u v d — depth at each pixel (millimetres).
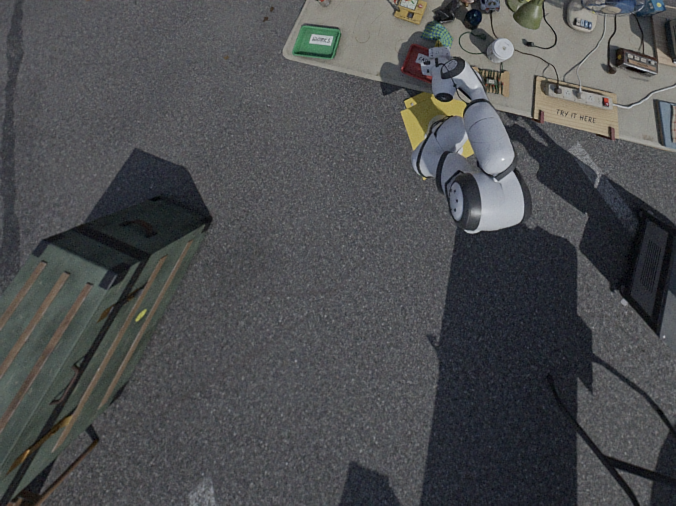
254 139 1648
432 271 1399
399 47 1168
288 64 1846
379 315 1327
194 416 1184
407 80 1109
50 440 967
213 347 1273
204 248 1426
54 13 1983
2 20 1955
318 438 1162
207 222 1443
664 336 1101
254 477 1117
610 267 1415
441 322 1319
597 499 1104
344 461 1137
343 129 1678
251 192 1534
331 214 1495
